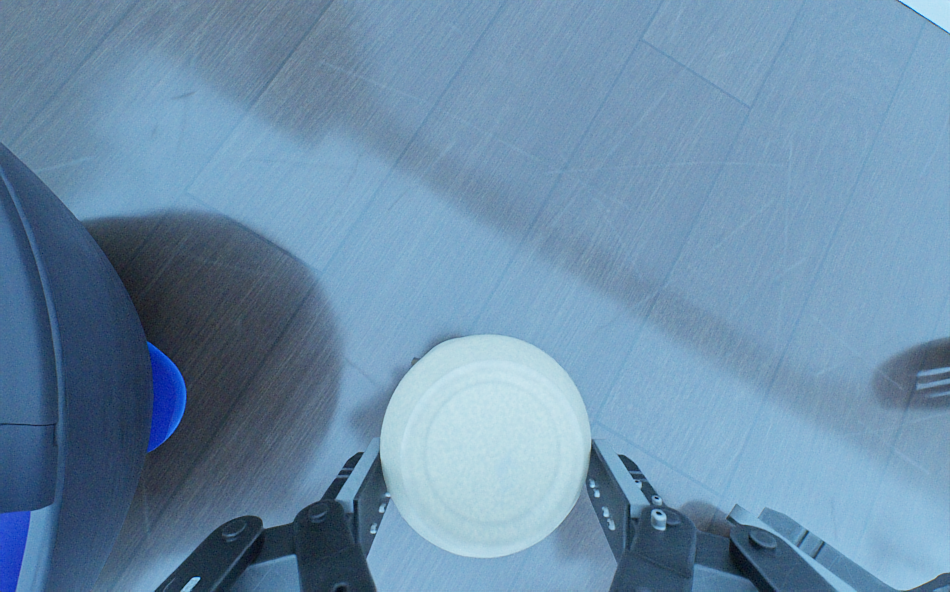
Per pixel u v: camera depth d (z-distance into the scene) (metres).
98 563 0.151
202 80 0.291
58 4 0.286
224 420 0.263
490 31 0.322
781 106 0.344
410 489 0.107
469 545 0.107
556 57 0.325
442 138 0.306
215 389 0.265
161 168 0.280
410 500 0.107
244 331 0.272
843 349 0.320
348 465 0.123
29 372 0.103
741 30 0.349
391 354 0.281
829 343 0.320
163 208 0.276
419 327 0.285
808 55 0.354
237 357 0.269
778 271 0.323
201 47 0.294
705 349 0.307
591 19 0.334
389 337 0.282
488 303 0.293
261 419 0.266
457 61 0.315
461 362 0.114
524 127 0.314
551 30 0.328
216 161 0.284
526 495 0.113
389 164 0.298
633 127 0.325
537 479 0.114
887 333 0.327
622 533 0.098
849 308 0.326
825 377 0.315
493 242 0.299
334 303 0.281
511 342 0.124
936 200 0.349
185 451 0.258
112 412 0.144
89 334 0.137
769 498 0.298
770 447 0.303
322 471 0.266
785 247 0.326
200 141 0.285
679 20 0.343
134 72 0.286
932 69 0.367
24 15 0.283
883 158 0.348
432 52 0.314
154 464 0.256
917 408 0.321
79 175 0.273
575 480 0.112
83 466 0.126
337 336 0.278
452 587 0.266
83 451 0.126
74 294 0.134
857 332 0.324
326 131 0.296
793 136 0.341
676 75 0.336
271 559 0.085
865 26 0.365
